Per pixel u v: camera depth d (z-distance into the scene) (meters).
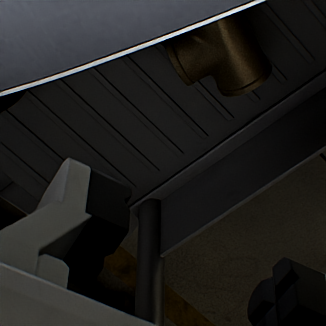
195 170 0.802
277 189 2.064
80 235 0.164
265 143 0.756
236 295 2.271
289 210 2.102
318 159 2.012
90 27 0.401
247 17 0.710
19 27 0.399
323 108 0.727
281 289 0.185
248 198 0.720
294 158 0.708
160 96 0.753
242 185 0.737
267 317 0.184
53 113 0.764
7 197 1.094
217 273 2.225
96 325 0.126
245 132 0.777
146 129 0.775
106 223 0.162
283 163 0.715
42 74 0.421
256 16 0.709
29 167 0.799
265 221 2.122
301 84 0.747
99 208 0.163
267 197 2.078
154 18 0.400
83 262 0.168
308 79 0.744
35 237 0.146
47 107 0.761
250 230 2.139
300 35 0.719
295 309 0.175
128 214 0.167
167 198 0.816
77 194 0.163
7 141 0.784
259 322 0.186
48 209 0.154
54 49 0.409
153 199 0.820
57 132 0.778
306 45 0.725
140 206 0.823
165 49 0.726
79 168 0.170
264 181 0.717
